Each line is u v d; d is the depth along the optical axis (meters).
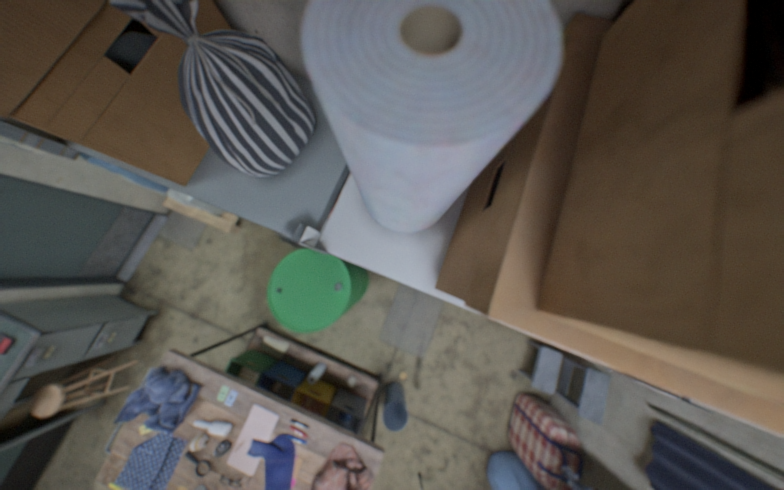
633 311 0.101
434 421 1.865
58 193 1.583
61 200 1.608
